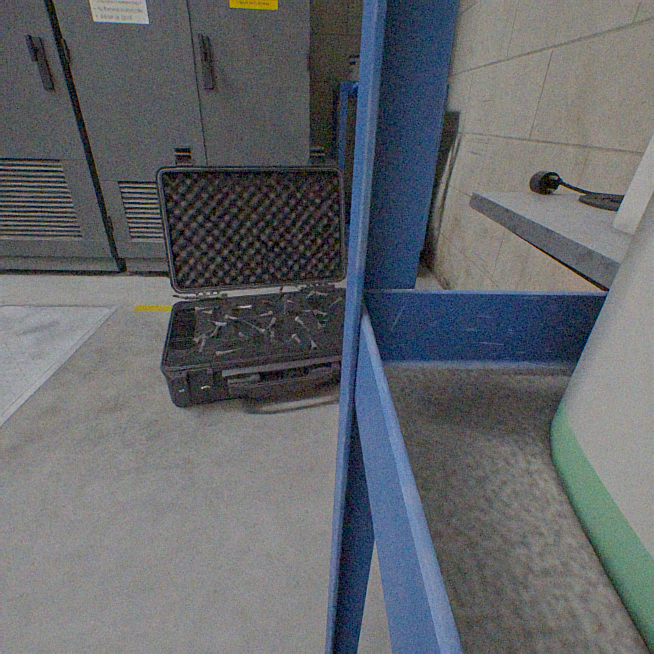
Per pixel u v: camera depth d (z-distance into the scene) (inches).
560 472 4.19
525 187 39.18
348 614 11.22
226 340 38.50
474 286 51.20
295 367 36.25
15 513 26.44
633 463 3.10
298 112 51.96
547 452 4.80
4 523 25.78
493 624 3.15
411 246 5.63
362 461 7.92
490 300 6.00
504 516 4.01
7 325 48.55
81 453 31.17
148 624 20.99
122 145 53.18
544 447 4.87
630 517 3.09
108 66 48.61
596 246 14.43
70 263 62.63
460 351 6.47
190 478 29.38
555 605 3.28
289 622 21.27
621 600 3.27
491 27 46.94
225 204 45.67
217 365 34.70
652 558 2.86
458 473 4.48
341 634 11.86
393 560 3.03
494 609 3.24
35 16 45.87
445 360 6.54
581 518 3.74
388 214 5.38
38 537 25.02
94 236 59.38
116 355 43.62
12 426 33.55
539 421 5.29
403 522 2.72
